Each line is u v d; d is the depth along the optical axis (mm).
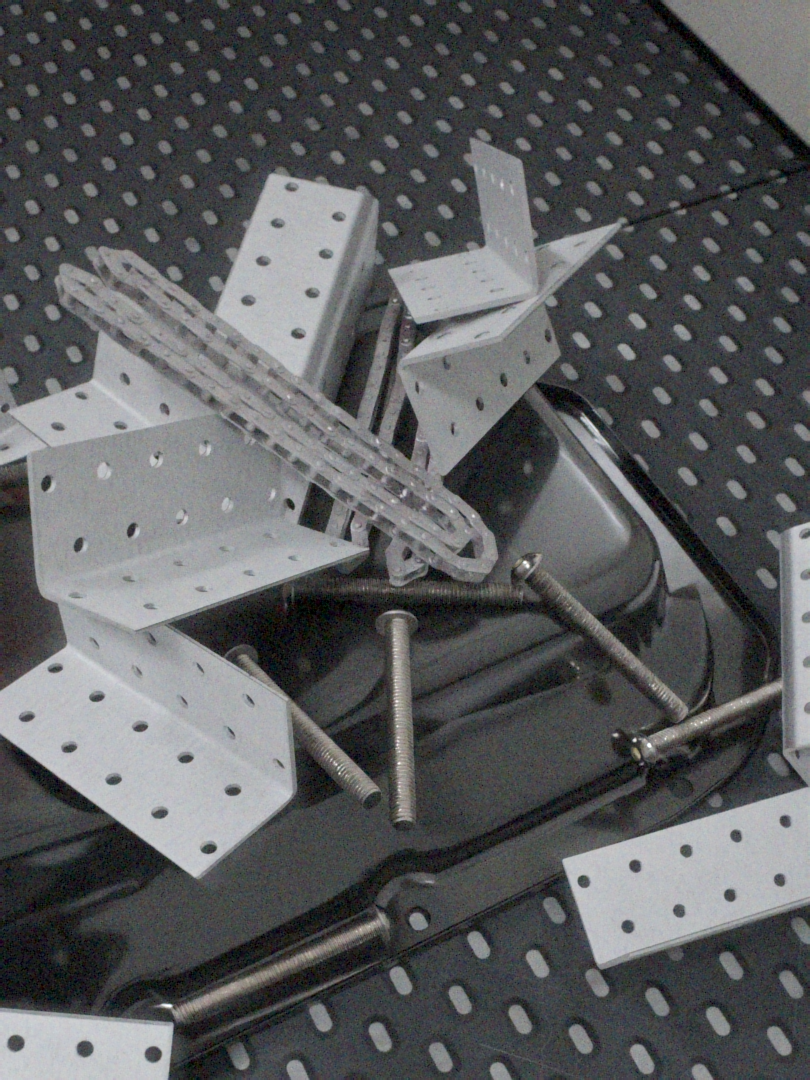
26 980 407
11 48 679
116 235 610
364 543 415
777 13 602
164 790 370
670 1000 436
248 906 426
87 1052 424
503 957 443
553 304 591
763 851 454
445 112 656
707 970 441
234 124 650
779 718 488
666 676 461
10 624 412
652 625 449
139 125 649
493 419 450
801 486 542
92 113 653
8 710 391
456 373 431
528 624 421
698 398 564
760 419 559
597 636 420
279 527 417
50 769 375
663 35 690
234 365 411
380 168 634
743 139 649
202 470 388
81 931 410
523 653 424
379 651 414
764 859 454
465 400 436
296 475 418
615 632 440
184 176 630
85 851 390
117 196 623
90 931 411
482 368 443
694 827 454
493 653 419
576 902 445
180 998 431
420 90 664
